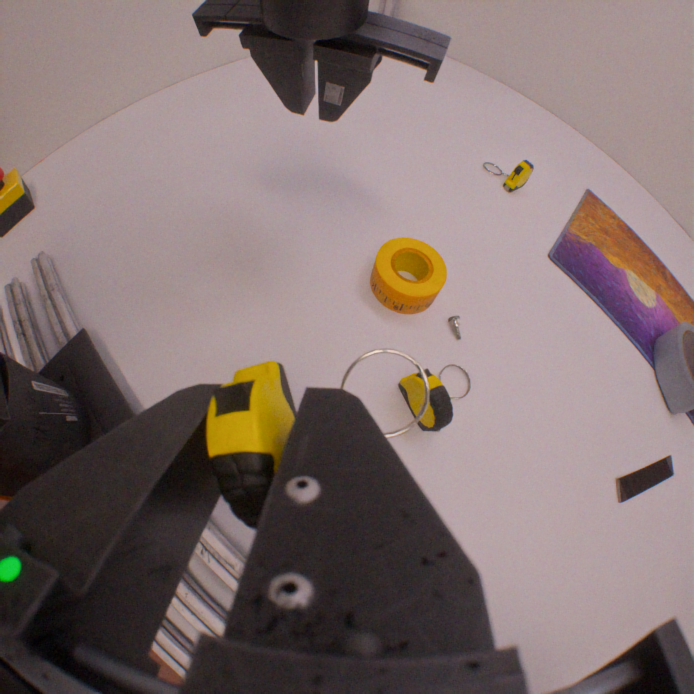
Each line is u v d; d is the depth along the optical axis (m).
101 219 0.305
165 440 0.068
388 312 0.290
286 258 0.302
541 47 0.465
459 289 0.309
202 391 0.091
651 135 0.421
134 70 0.373
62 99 0.308
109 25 0.268
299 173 0.354
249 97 0.432
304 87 0.188
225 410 0.077
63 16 0.195
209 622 0.159
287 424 0.097
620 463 0.252
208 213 0.318
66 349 0.216
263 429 0.076
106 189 0.326
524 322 0.303
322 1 0.096
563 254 0.350
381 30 0.124
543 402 0.271
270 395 0.089
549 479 0.242
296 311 0.281
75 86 0.310
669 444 0.265
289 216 0.324
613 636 0.173
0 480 0.118
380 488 0.057
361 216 0.334
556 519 0.228
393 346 0.277
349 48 0.135
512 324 0.301
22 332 0.223
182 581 0.171
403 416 0.254
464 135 0.439
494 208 0.369
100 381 0.211
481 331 0.293
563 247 0.356
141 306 0.268
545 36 0.436
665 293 0.364
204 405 0.084
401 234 0.329
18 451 0.120
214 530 0.197
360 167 0.369
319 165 0.364
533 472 0.244
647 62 0.313
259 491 0.070
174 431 0.072
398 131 0.417
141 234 0.300
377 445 0.069
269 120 0.402
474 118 0.474
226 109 0.412
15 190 0.263
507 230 0.355
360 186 0.354
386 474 0.060
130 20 0.287
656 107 0.369
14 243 0.282
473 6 0.481
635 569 0.205
